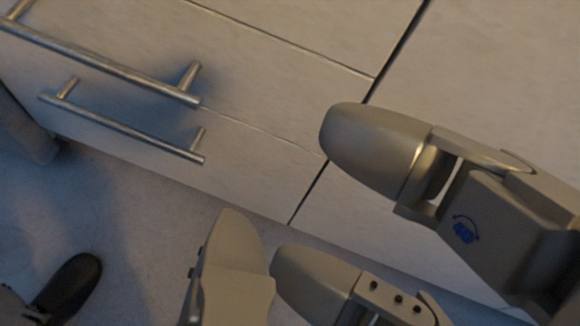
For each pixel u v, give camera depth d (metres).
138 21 0.332
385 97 0.309
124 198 0.796
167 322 0.722
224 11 0.287
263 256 0.087
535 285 0.090
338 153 0.118
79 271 0.704
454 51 0.249
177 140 0.522
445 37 0.243
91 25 0.360
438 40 0.246
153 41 0.349
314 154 0.428
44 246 0.733
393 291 0.133
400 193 0.112
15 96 0.585
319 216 0.589
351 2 0.244
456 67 0.260
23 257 0.719
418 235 0.524
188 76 0.344
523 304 0.089
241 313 0.066
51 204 0.765
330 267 0.136
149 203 0.802
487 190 0.091
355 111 0.115
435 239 0.517
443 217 0.103
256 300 0.070
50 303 0.652
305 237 0.836
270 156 0.469
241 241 0.086
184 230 0.794
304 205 0.570
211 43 0.324
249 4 0.273
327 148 0.120
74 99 0.520
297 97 0.349
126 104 0.480
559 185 0.097
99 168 0.811
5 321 0.493
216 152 0.513
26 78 0.514
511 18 0.218
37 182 0.776
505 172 0.099
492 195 0.090
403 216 0.113
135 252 0.759
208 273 0.072
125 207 0.790
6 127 0.609
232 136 0.457
